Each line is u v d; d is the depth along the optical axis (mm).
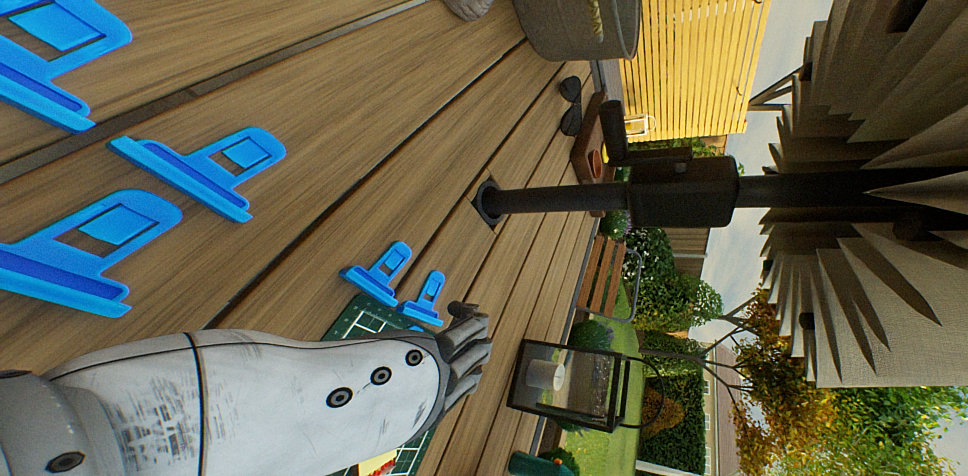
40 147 103
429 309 301
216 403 71
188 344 73
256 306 169
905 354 175
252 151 161
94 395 58
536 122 517
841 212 374
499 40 394
